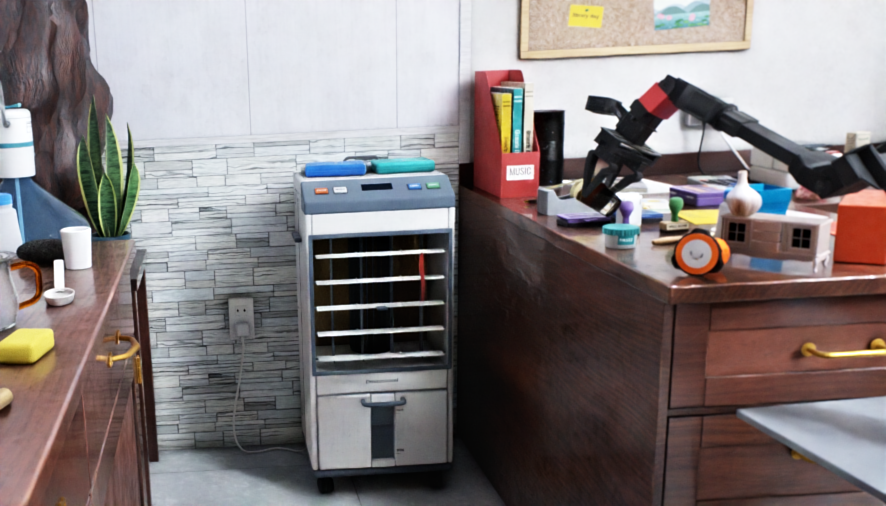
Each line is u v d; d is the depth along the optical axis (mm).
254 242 2646
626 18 2540
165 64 2524
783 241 1496
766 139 1377
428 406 2375
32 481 733
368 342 2537
